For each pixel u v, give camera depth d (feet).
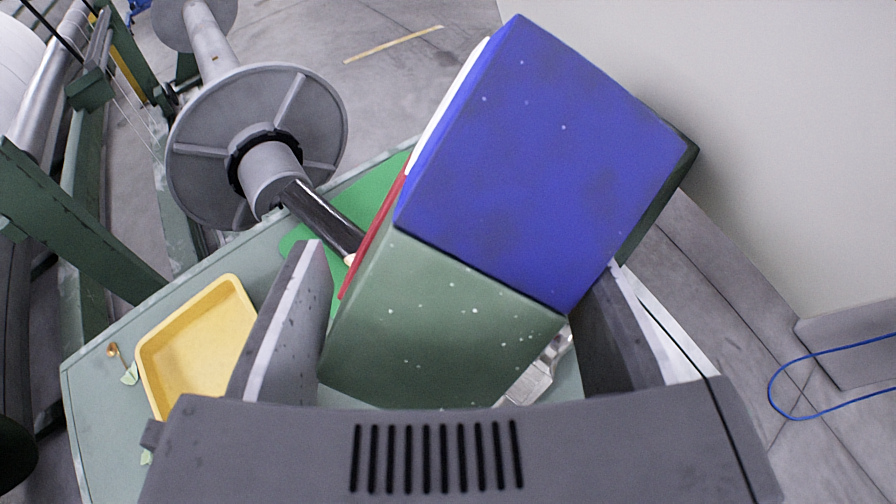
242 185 2.612
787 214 0.546
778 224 0.587
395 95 6.309
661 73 0.631
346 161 5.551
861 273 0.429
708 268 4.469
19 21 3.700
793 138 0.434
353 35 7.574
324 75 6.783
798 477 2.931
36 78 1.728
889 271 0.370
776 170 0.512
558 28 0.812
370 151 5.632
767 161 0.521
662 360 0.215
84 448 0.886
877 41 0.232
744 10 0.364
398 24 7.734
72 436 0.902
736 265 4.467
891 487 2.598
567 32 0.795
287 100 2.624
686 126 0.680
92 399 0.980
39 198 1.452
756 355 3.796
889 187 0.312
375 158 1.474
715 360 3.834
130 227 5.160
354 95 6.373
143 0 9.913
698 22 0.455
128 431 0.935
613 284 0.282
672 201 5.044
